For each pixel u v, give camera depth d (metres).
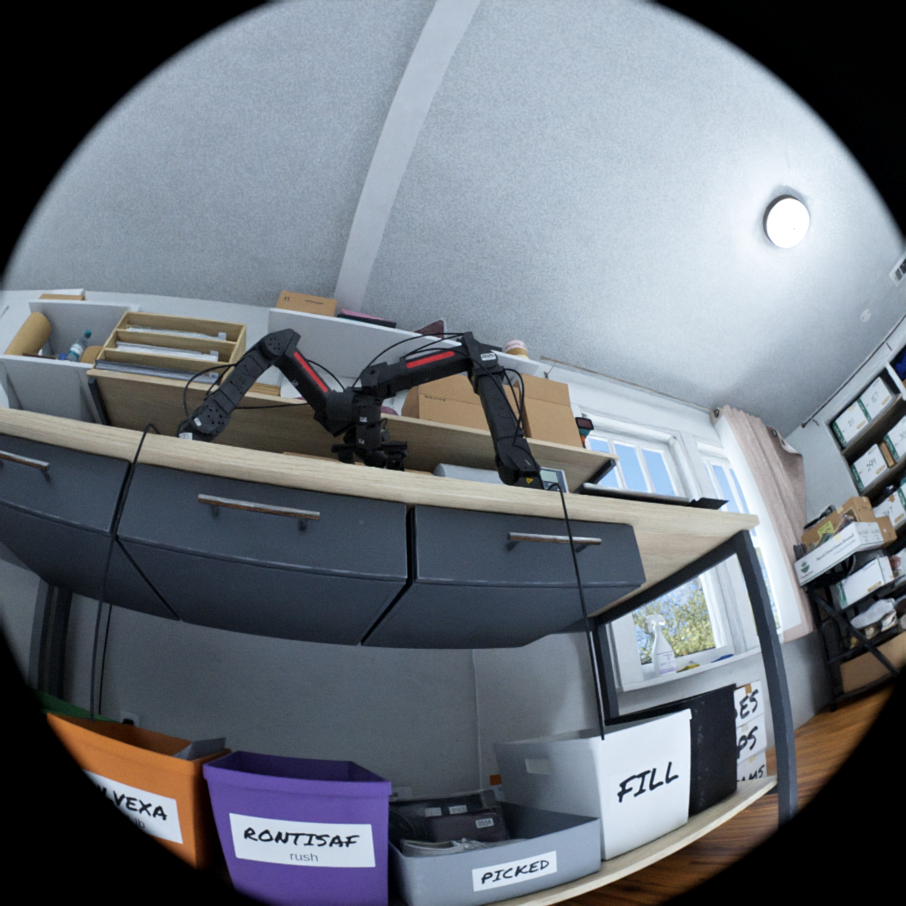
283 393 1.619
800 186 1.314
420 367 1.001
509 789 0.829
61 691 0.670
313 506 0.612
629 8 0.791
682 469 2.362
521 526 0.722
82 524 0.444
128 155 1.039
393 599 0.721
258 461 0.582
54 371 0.982
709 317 2.057
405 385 1.013
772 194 1.393
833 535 1.717
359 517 0.630
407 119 1.124
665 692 1.433
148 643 0.942
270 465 0.586
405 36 0.936
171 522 0.511
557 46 0.979
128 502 0.495
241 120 1.097
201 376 1.108
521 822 0.705
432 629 0.863
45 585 0.798
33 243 1.137
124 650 0.892
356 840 0.418
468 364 1.045
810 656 1.826
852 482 2.381
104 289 1.528
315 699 1.062
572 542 0.651
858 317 1.955
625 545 0.779
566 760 0.672
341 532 0.606
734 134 1.184
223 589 0.629
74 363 0.996
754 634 1.741
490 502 0.699
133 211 1.263
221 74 0.905
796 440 2.985
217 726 0.898
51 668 0.674
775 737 0.654
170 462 0.548
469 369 1.060
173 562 0.537
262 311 1.826
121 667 0.858
